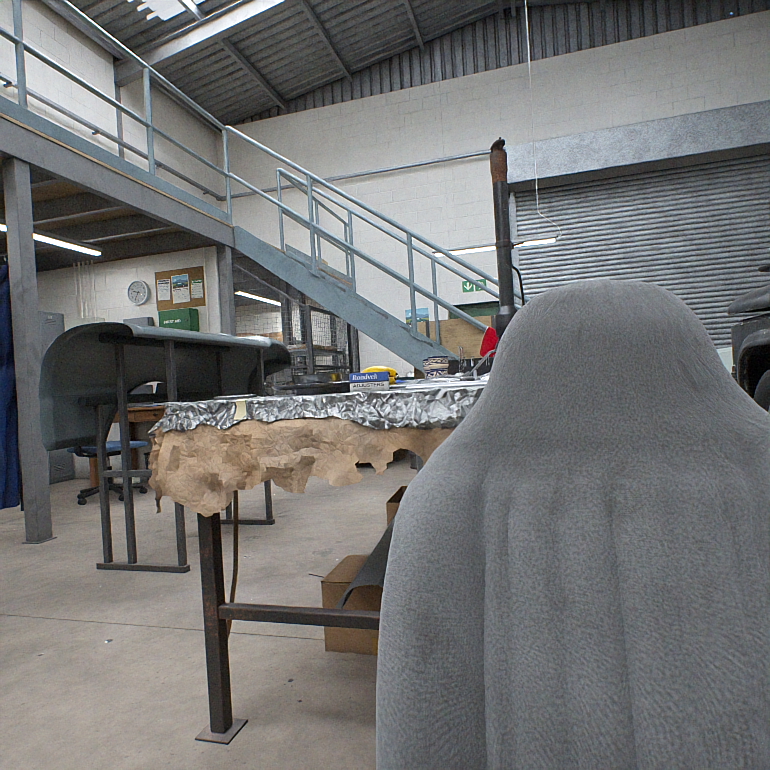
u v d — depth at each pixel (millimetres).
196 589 2302
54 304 5970
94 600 2245
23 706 1482
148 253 6266
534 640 564
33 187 3788
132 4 6760
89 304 5789
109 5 6697
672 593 547
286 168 9427
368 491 4221
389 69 8952
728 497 572
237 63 8235
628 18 7963
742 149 7514
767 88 7416
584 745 516
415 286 4993
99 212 4365
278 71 8626
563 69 8137
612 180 7909
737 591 534
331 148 9190
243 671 1598
